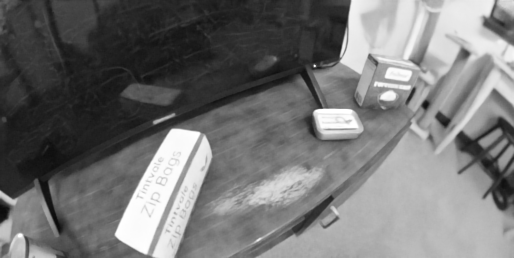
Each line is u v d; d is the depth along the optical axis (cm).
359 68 91.7
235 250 22.2
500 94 52.5
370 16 67.3
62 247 17.8
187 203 23.9
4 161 12.3
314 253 60.3
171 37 22.5
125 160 32.5
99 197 26.3
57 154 20.5
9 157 13.0
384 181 79.4
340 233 64.8
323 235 65.1
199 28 23.9
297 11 29.9
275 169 31.3
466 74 75.0
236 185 29.3
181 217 22.3
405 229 60.8
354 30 68.5
